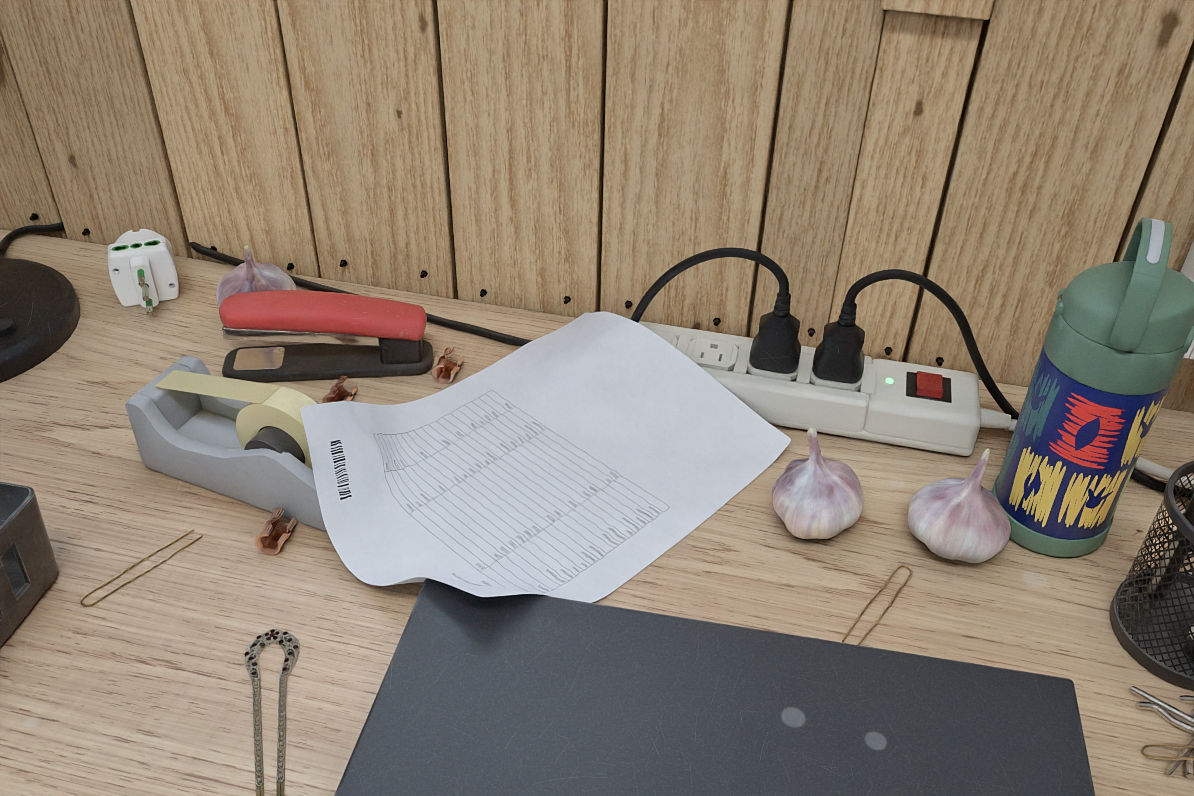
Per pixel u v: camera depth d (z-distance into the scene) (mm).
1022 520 653
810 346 821
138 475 695
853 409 720
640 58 717
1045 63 659
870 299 784
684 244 794
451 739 514
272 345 810
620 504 683
